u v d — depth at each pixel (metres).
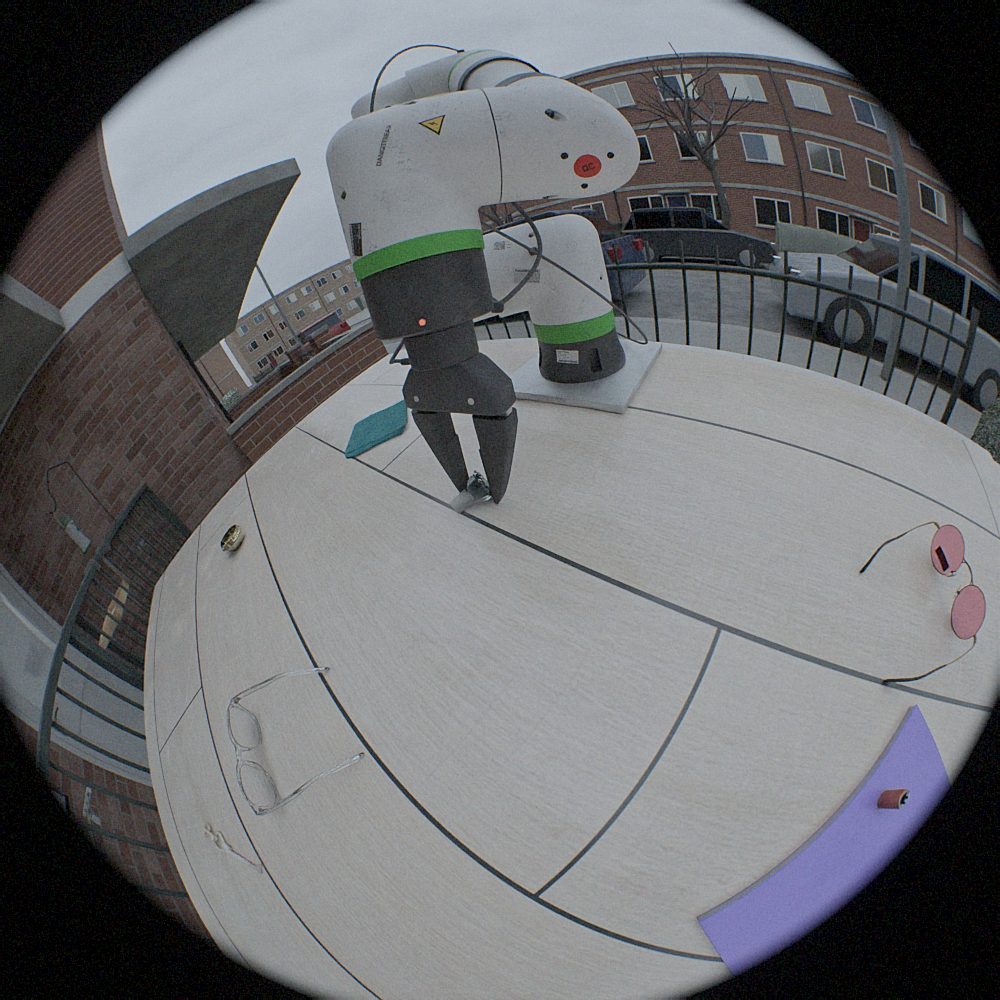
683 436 0.324
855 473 0.189
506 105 0.086
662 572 0.228
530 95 0.082
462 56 0.125
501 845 0.112
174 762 0.150
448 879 0.092
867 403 0.229
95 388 0.642
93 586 0.709
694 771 0.114
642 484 0.298
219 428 1.501
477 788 0.150
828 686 0.101
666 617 0.201
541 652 0.217
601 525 0.281
